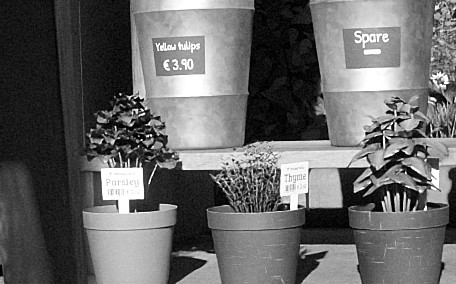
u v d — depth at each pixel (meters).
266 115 2.954
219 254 1.549
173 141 1.781
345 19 1.681
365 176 1.499
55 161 0.506
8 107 0.502
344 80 1.697
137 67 2.003
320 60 1.734
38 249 0.515
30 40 0.495
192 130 1.770
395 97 1.514
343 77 1.697
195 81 1.761
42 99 0.501
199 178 2.168
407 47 1.683
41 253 0.516
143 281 1.579
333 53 1.702
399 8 1.671
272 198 1.571
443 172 2.157
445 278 1.610
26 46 0.496
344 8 1.679
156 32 1.768
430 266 1.482
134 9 1.810
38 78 0.499
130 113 1.602
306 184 1.563
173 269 1.785
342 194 2.204
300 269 1.741
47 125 0.503
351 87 1.692
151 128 1.585
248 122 2.926
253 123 2.918
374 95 1.683
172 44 1.758
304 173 1.559
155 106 1.793
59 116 0.504
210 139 1.774
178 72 1.761
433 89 3.496
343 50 1.690
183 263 1.841
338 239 2.044
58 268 0.517
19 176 0.509
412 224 1.460
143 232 1.569
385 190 1.517
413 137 1.502
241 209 1.554
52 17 0.495
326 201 2.213
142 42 1.796
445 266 1.710
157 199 1.986
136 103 1.583
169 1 1.751
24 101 0.501
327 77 1.722
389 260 1.473
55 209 0.511
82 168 1.759
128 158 1.603
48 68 0.498
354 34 1.678
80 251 0.531
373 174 1.497
